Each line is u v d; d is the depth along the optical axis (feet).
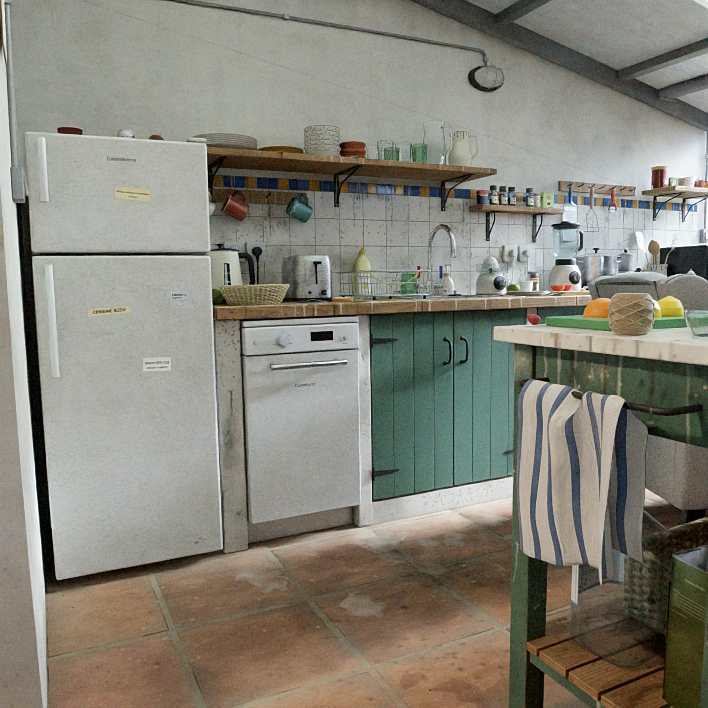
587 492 3.561
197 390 7.189
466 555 7.553
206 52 8.919
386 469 8.572
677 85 12.030
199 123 8.970
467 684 5.103
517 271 11.588
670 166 13.114
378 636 5.842
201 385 7.204
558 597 6.494
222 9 8.957
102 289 6.660
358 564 7.363
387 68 10.144
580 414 3.509
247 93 9.222
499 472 9.414
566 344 3.769
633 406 3.195
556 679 4.203
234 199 8.933
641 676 4.005
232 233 9.287
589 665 4.120
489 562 7.354
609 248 12.523
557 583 6.798
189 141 6.964
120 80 8.472
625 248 12.712
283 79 9.433
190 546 7.314
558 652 4.278
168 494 7.152
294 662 5.452
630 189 12.588
